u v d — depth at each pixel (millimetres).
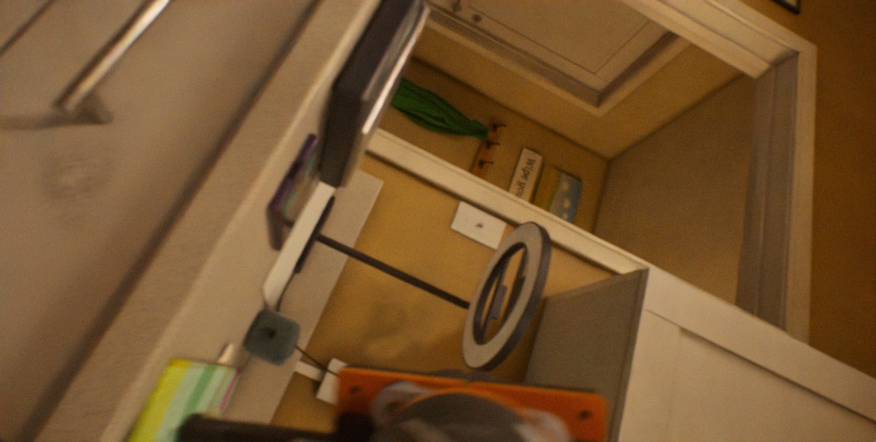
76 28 331
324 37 353
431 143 3116
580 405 148
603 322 801
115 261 290
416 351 931
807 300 1218
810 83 1520
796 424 740
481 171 3125
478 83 3274
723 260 2014
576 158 3393
